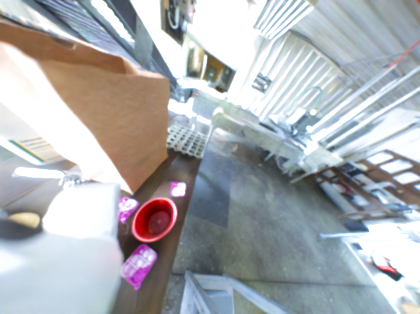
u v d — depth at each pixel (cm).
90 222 10.3
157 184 38.2
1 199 21.2
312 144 159.6
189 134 67.8
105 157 18.9
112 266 7.6
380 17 95.7
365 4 92.2
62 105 11.0
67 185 27.2
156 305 19.7
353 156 251.7
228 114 174.0
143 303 19.3
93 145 16.8
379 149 215.7
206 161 170.6
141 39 43.0
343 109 241.4
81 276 5.5
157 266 23.6
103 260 7.2
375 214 195.8
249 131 161.1
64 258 5.9
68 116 12.6
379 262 111.3
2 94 12.0
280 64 198.4
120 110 16.9
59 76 9.3
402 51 112.5
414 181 167.4
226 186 147.4
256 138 171.1
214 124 161.4
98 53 20.3
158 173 41.7
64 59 16.5
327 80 206.0
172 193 37.1
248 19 162.4
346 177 210.2
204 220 102.1
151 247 25.5
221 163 182.9
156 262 24.0
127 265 21.4
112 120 16.4
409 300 93.3
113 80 13.8
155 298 20.3
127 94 16.9
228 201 129.9
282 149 181.3
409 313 85.6
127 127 19.5
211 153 193.5
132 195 32.3
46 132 16.8
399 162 185.9
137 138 23.3
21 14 91.2
